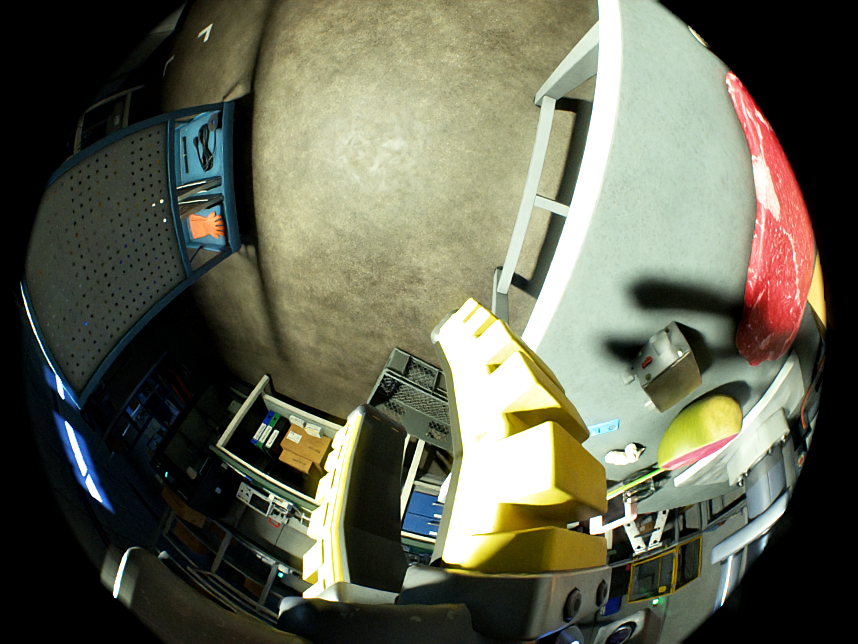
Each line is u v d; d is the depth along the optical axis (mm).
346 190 894
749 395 121
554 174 690
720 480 211
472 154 726
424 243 963
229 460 1233
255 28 383
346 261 1087
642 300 128
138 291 532
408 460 2081
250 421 1828
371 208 922
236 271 1283
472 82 565
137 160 325
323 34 469
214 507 1311
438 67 549
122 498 1738
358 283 1141
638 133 74
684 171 72
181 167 775
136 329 537
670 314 124
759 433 109
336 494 66
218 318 1619
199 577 710
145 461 4486
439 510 1298
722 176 56
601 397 182
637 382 164
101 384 1769
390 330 1258
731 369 121
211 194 849
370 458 82
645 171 85
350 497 63
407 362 1284
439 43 483
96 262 306
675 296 116
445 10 377
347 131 747
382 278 1098
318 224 1006
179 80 484
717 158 51
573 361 169
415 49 511
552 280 156
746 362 108
